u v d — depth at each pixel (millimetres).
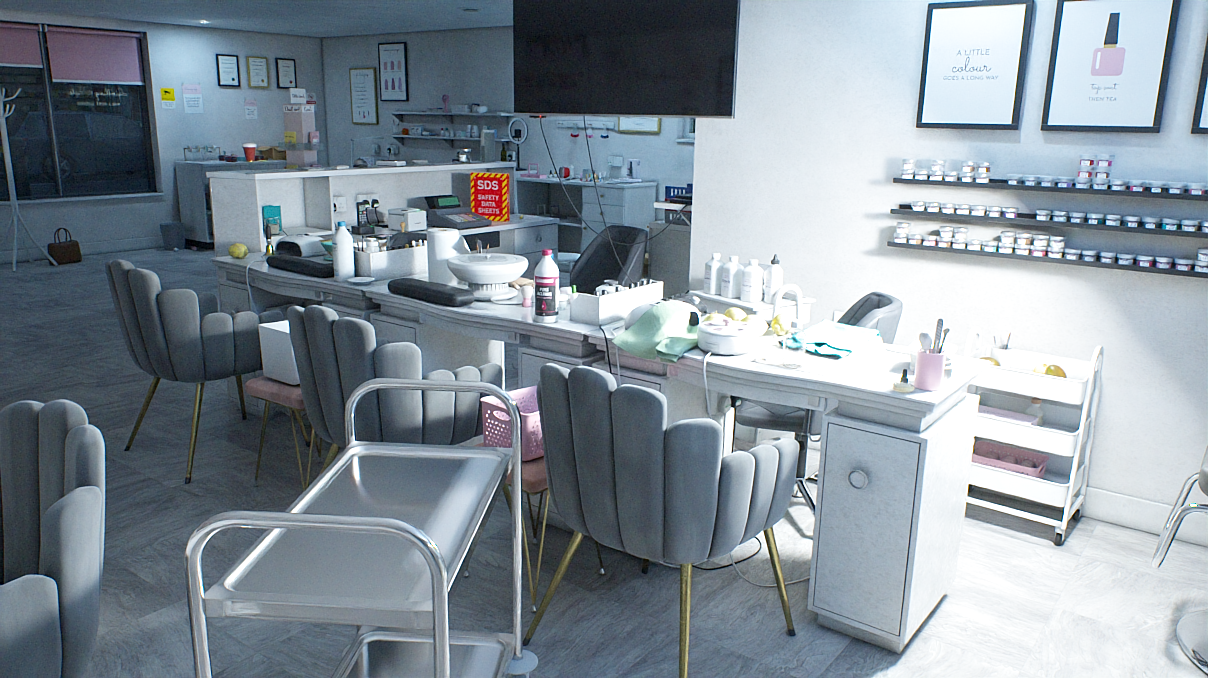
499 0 6941
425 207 6012
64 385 4788
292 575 1505
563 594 2784
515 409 2034
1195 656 2485
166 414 4361
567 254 6537
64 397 4590
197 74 9598
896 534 2405
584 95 4164
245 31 9948
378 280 3748
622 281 4474
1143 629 2643
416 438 2790
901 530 2394
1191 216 3023
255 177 4713
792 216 3906
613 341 2827
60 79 8637
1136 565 3026
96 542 1663
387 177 5720
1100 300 3236
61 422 1756
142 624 2586
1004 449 3427
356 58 10398
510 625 2611
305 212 5276
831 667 2436
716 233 4153
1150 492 3252
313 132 7151
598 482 2166
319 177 5133
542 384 2230
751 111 3932
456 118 9594
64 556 1571
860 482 2414
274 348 3345
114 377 4944
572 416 2165
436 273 3664
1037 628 2640
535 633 2573
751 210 4021
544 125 8874
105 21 8790
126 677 2344
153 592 2757
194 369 3535
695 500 2092
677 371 2745
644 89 3959
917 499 2350
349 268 3706
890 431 2362
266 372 3406
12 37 8272
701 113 3808
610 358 2937
